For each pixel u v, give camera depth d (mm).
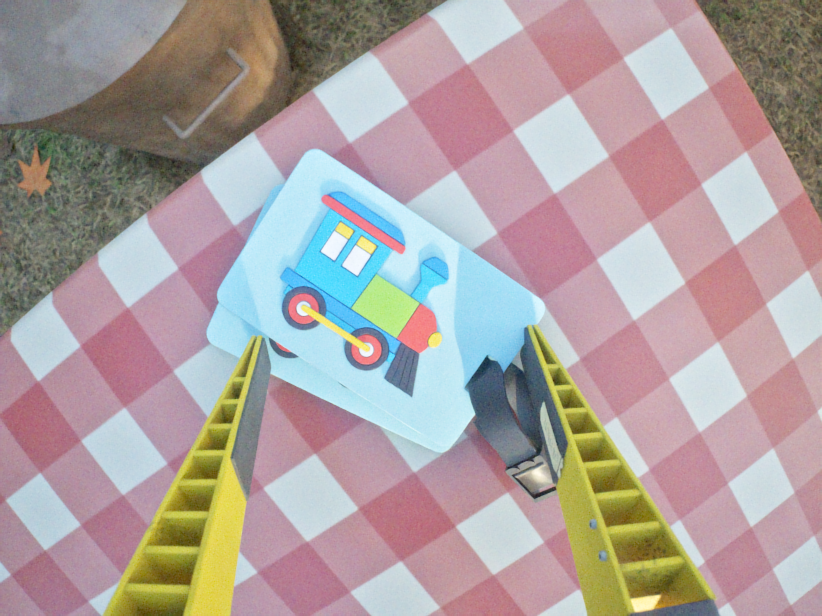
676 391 225
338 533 226
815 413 230
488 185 212
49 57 453
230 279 199
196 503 150
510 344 207
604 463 151
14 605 224
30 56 450
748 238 219
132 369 214
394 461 223
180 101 649
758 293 222
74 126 564
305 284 200
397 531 227
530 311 206
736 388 227
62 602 225
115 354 213
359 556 227
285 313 201
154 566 131
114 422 216
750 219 218
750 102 212
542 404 182
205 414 217
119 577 224
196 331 213
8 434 214
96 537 221
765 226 219
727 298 222
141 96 559
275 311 201
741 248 219
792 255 221
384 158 209
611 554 126
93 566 223
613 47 207
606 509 145
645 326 221
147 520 221
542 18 205
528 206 213
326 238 198
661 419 226
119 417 216
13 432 214
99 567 223
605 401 224
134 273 209
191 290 211
